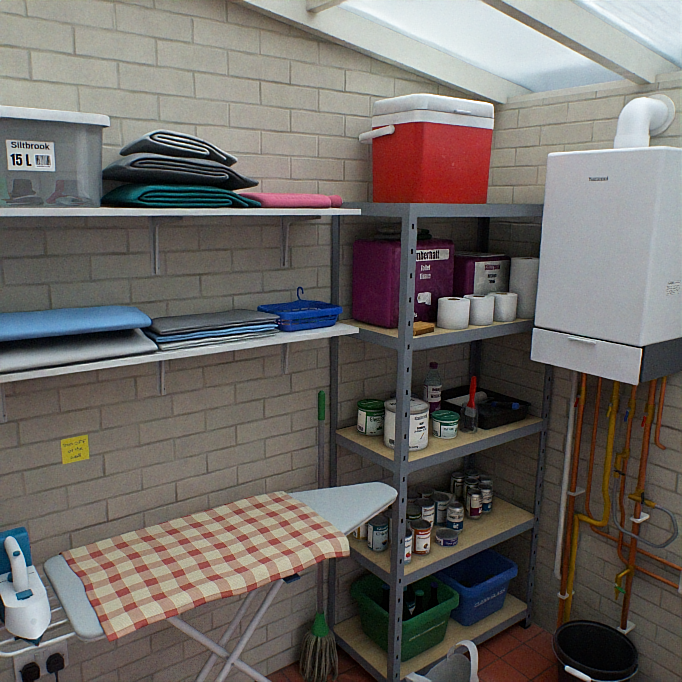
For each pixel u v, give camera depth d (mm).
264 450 2294
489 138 2206
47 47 1659
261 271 2155
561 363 2199
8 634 1871
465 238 2712
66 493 1898
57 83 1688
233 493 2248
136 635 2121
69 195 1604
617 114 2244
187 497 2142
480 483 2768
